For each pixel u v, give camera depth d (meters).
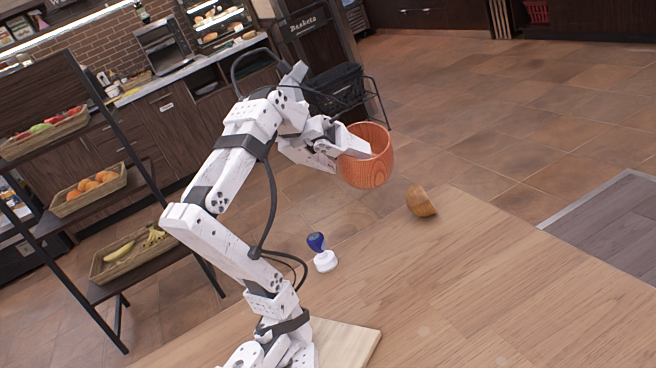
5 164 1.849
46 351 2.541
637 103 2.440
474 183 2.374
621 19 2.997
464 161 2.597
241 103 0.490
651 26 2.844
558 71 3.142
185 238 0.433
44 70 1.736
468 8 4.309
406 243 0.675
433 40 4.991
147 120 3.621
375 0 5.831
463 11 4.396
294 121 0.501
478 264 0.584
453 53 4.343
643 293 0.463
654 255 1.591
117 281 2.191
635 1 2.857
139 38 3.939
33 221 3.457
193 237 0.417
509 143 2.581
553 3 3.412
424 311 0.551
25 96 1.742
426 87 3.837
